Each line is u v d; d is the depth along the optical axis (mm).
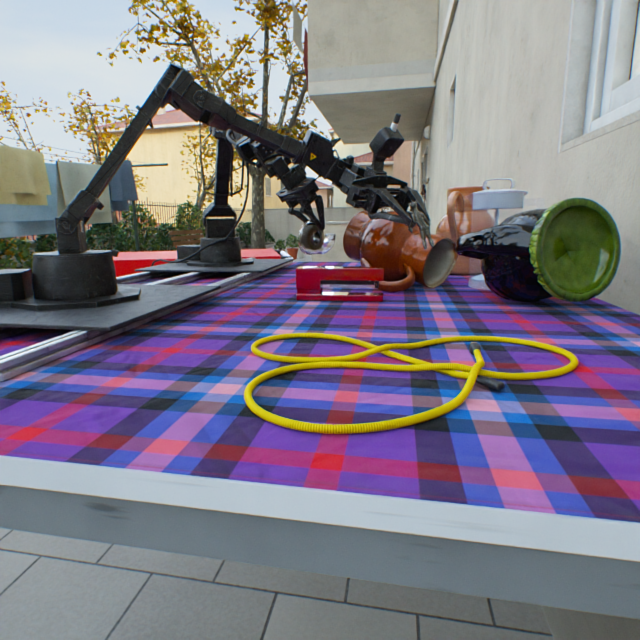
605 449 309
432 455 305
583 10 1150
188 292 859
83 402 404
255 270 1233
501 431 337
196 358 531
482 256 871
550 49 1326
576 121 1201
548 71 1339
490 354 529
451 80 3963
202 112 774
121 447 322
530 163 1498
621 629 834
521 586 266
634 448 310
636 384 428
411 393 414
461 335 617
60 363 519
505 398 399
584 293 724
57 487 309
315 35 5897
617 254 736
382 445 319
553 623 1176
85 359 533
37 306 693
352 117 7393
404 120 7674
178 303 763
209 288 907
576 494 259
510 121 1787
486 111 2296
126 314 659
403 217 774
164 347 580
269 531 293
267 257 2189
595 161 1000
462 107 3202
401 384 437
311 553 290
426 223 795
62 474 306
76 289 740
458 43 3534
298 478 280
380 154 819
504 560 264
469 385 400
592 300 861
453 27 3919
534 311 768
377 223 1061
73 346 561
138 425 357
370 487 269
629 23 1052
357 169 849
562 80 1220
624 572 252
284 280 1221
